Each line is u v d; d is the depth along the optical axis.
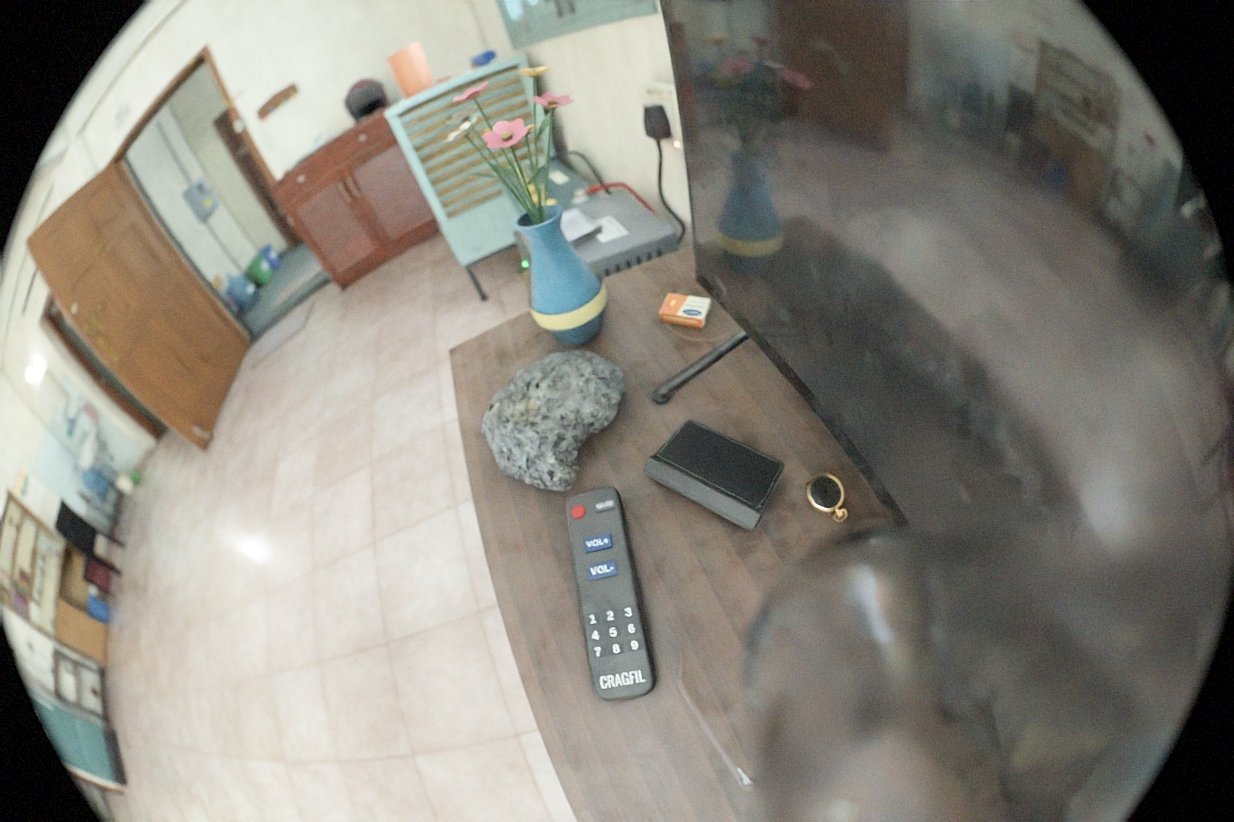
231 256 2.579
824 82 0.112
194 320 1.564
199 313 1.619
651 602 0.288
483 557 0.927
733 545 0.298
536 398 0.354
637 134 0.665
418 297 1.676
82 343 1.086
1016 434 0.106
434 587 0.905
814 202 0.171
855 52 0.086
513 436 0.331
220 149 1.914
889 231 0.134
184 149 1.509
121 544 1.440
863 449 0.230
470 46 1.423
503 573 0.323
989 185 0.073
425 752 0.673
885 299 0.159
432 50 1.352
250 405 1.660
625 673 0.248
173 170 1.434
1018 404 0.101
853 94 0.104
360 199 1.638
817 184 0.161
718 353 0.345
